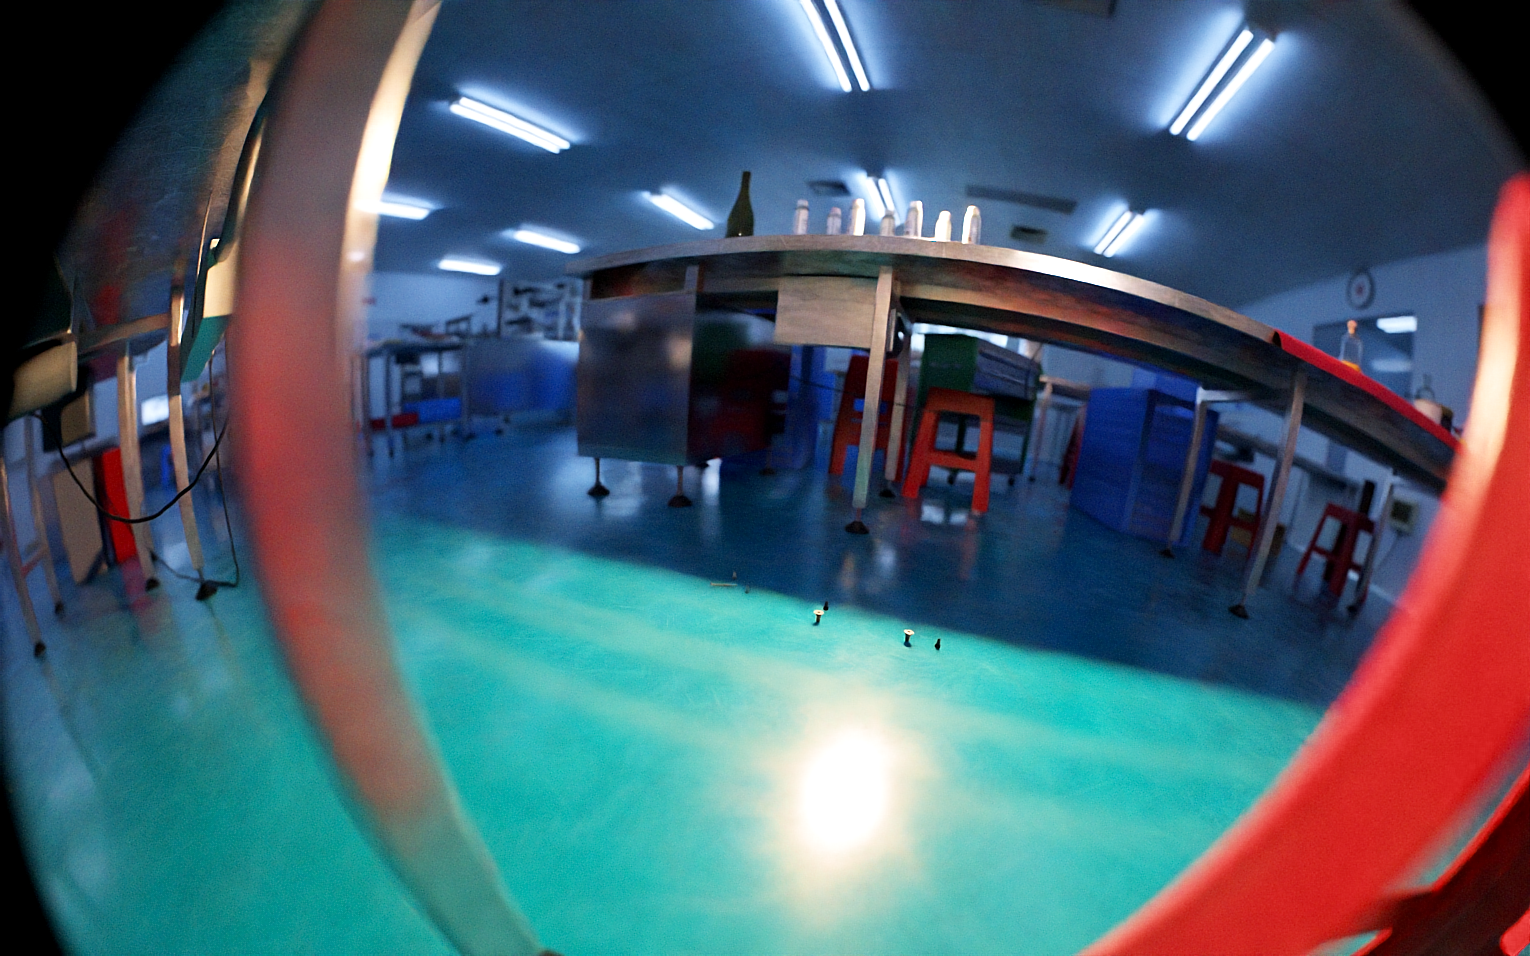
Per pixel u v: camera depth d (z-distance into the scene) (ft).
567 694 1.725
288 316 0.189
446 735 1.368
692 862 1.137
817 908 1.050
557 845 1.095
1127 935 0.419
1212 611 3.438
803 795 1.421
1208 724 1.855
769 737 1.665
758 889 1.087
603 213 14.712
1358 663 2.634
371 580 0.344
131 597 1.237
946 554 3.977
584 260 3.673
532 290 11.716
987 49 4.834
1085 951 0.902
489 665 1.804
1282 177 4.554
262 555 0.224
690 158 10.707
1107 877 1.120
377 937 0.654
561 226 15.509
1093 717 1.909
